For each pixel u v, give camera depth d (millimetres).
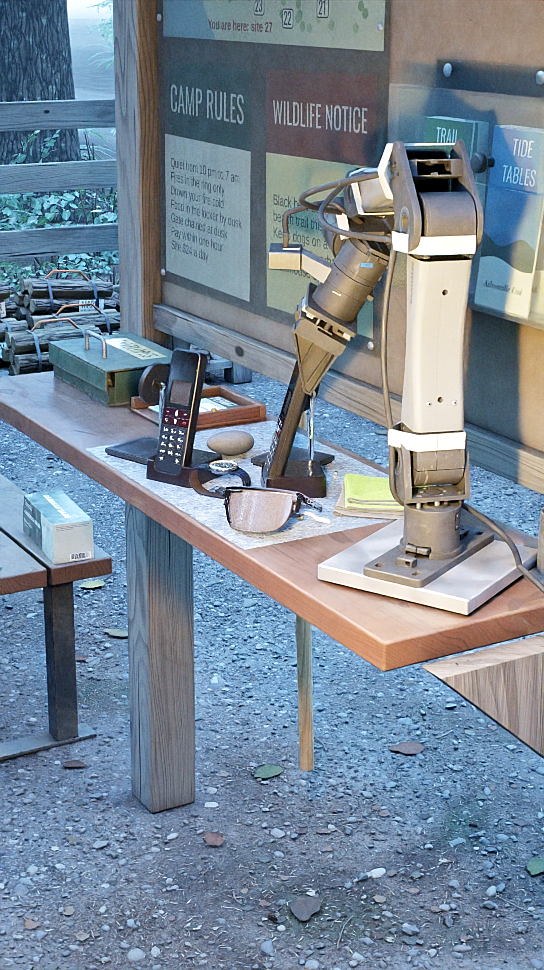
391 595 1676
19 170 6504
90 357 2498
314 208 1849
